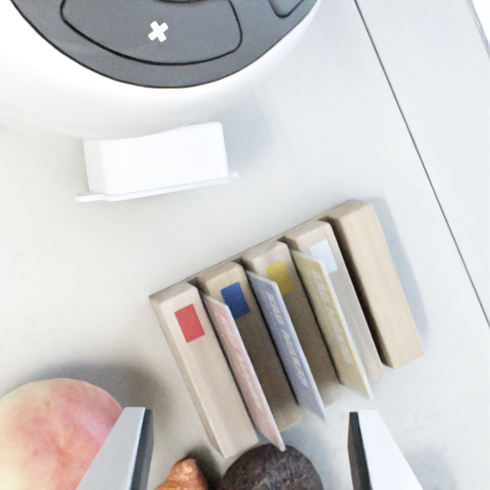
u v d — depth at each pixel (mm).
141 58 174
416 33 637
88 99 182
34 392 534
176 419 614
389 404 663
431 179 654
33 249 573
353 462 235
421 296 661
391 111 638
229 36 181
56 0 166
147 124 204
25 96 193
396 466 222
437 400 675
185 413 616
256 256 592
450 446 683
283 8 186
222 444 596
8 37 169
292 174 621
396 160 643
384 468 222
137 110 188
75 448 521
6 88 191
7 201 565
